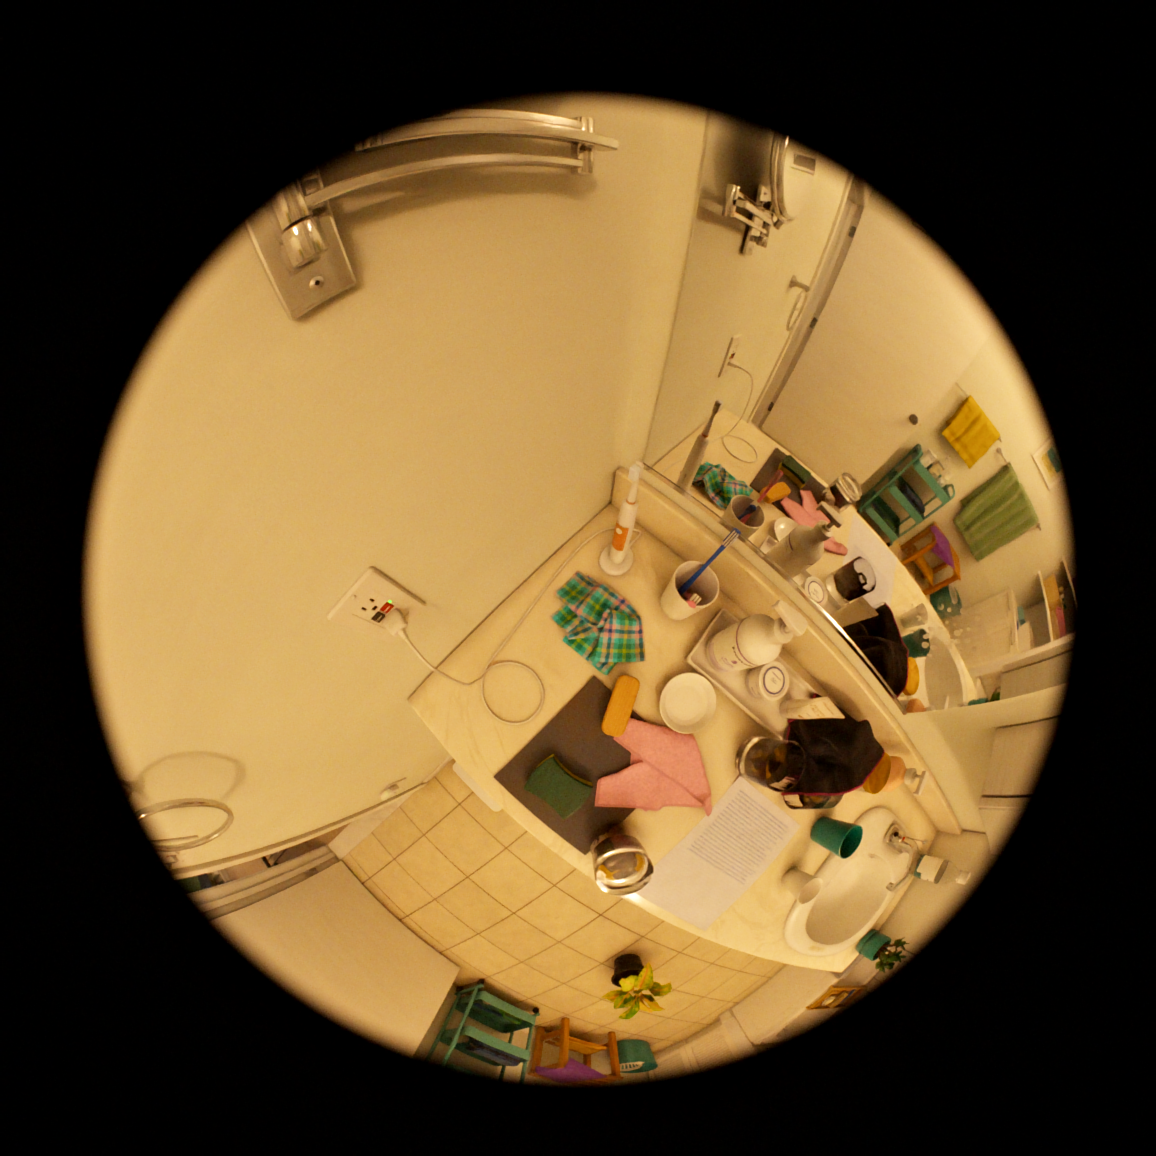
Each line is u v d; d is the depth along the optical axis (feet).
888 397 0.385
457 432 0.672
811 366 0.514
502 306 0.463
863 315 0.278
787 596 1.311
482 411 0.682
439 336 0.428
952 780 0.600
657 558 1.732
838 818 1.061
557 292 0.514
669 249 0.481
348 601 0.702
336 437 0.417
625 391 1.095
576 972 2.112
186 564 0.223
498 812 3.417
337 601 0.680
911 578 0.629
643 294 0.683
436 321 0.394
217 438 0.193
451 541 0.966
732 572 1.450
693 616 1.601
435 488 0.750
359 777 1.518
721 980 1.694
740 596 1.534
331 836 2.891
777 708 1.378
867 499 0.648
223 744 0.409
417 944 2.026
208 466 0.201
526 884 2.946
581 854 1.130
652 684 1.469
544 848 3.212
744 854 1.066
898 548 0.630
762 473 0.950
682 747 1.298
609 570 1.660
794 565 1.125
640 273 0.591
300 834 1.125
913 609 0.671
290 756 0.770
